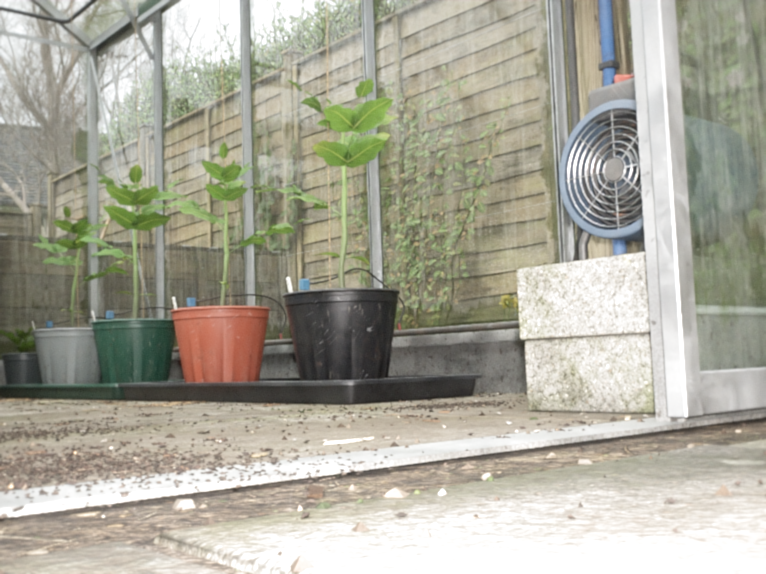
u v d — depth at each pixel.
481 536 0.400
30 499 0.534
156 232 3.297
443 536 0.403
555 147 1.881
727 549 0.358
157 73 3.357
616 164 1.264
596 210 1.330
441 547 0.380
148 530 0.461
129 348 2.631
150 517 0.499
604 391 1.155
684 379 0.911
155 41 3.364
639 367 1.117
